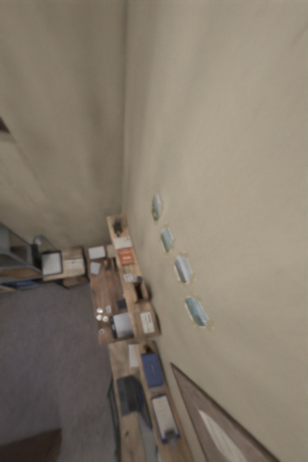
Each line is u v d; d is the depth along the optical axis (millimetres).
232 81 325
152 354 1082
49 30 766
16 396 1979
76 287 2501
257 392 367
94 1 750
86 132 958
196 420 725
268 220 264
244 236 295
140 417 1258
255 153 281
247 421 432
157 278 788
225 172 324
